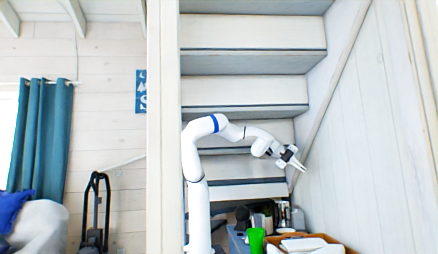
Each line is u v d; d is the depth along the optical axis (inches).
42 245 70.01
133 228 92.45
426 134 27.80
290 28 45.35
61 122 91.75
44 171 90.25
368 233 38.20
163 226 25.10
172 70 28.00
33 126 90.52
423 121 28.04
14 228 74.57
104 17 103.76
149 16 28.84
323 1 42.38
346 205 43.60
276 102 52.42
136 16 104.60
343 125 43.79
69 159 94.39
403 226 31.68
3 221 72.25
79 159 94.75
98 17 103.54
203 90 51.27
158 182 25.77
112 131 97.74
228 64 47.10
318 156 52.97
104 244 83.12
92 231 83.59
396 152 32.44
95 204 85.43
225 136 48.80
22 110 91.07
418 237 29.60
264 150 49.80
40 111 90.75
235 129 48.72
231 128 48.53
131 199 94.12
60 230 78.52
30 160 88.74
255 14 45.18
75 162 94.42
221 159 67.62
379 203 35.72
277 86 53.07
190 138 47.07
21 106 90.79
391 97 33.02
